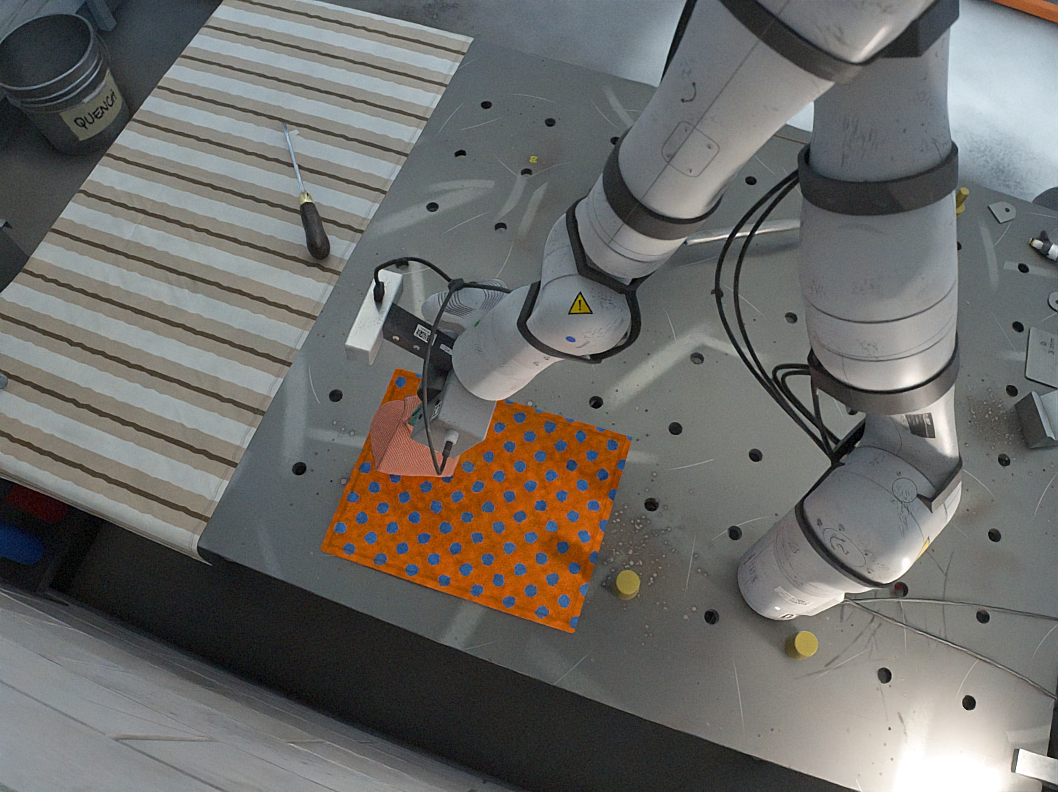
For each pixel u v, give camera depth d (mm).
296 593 1707
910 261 413
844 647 840
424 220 1060
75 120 2078
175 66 1176
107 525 1762
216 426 938
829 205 423
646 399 957
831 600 773
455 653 1660
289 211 1065
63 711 497
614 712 1614
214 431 935
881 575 586
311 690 1625
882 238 413
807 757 794
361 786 745
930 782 783
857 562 593
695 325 999
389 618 851
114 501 897
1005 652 836
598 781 1559
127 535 1753
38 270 1026
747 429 942
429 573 867
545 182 1087
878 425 591
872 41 315
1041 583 867
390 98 1148
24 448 923
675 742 1590
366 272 1027
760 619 852
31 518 1399
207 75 1170
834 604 784
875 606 858
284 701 1457
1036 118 2292
